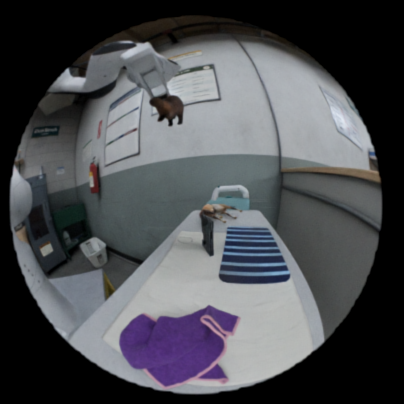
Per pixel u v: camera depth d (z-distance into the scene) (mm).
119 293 141
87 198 1406
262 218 448
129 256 1356
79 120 1123
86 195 1401
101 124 977
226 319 101
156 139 849
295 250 447
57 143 790
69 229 1320
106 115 925
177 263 243
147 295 150
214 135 732
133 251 1290
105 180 1142
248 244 281
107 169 1092
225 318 102
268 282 150
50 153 687
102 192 1212
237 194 796
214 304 135
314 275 232
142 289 162
